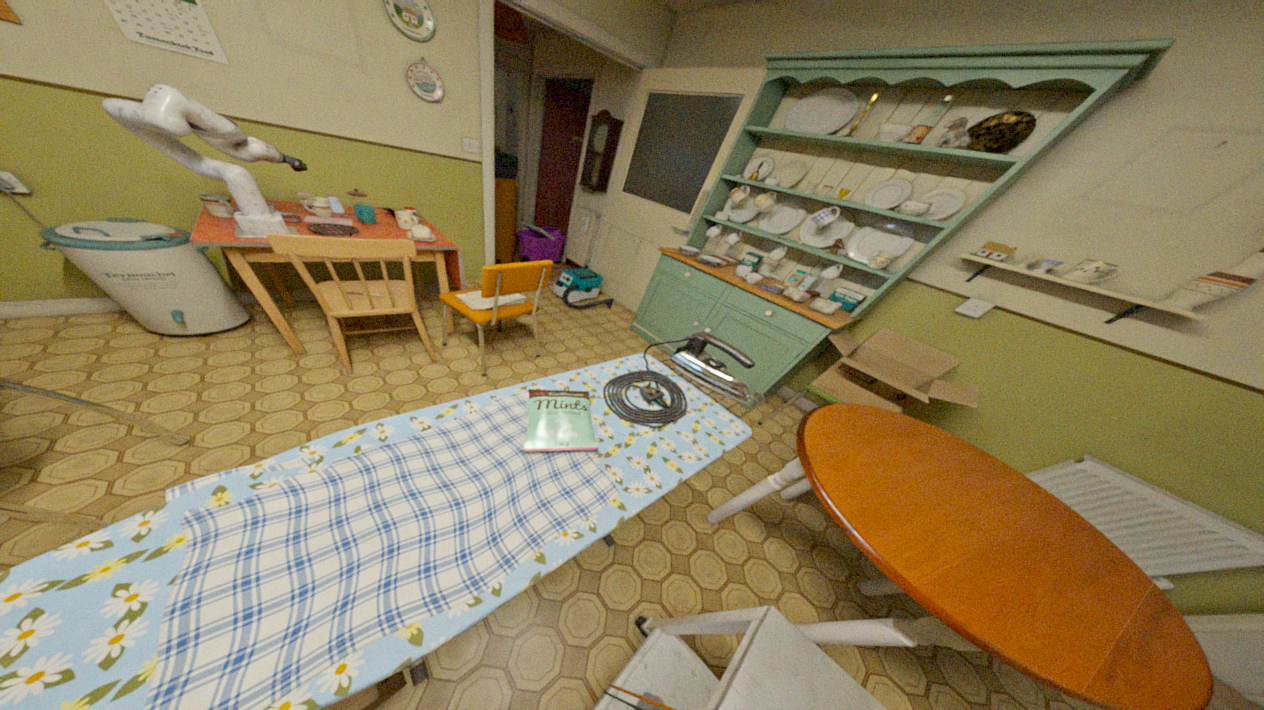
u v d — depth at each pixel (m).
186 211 1.461
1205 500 1.132
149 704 0.235
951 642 0.612
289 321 1.785
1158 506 1.162
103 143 1.221
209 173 1.054
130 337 1.452
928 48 1.105
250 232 1.157
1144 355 1.131
